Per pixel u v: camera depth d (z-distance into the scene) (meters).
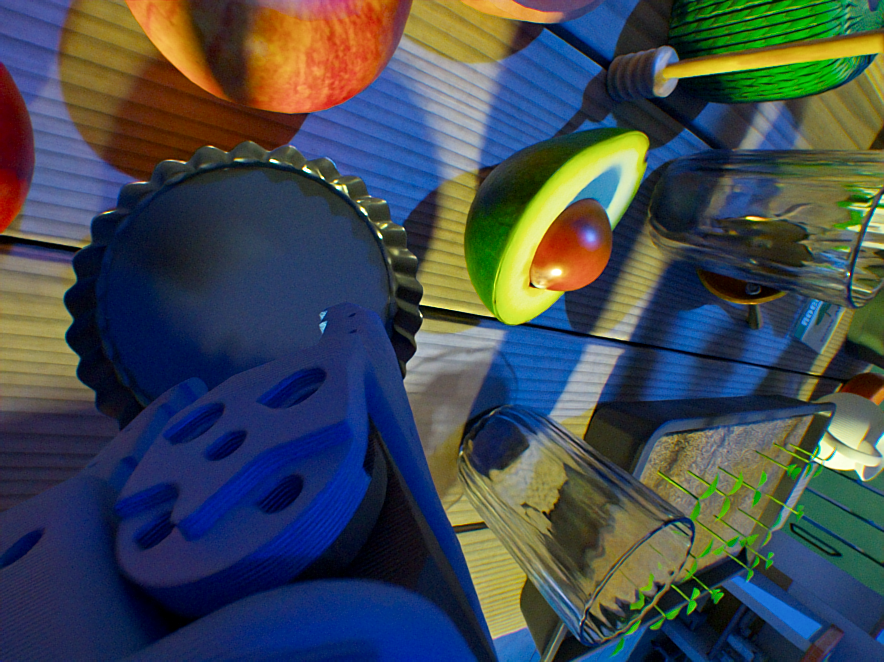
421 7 0.145
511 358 0.224
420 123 0.160
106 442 0.148
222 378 0.158
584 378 0.257
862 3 0.144
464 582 0.057
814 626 2.682
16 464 0.137
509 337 0.218
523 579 0.312
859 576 1.451
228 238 0.143
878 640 2.525
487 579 0.289
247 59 0.082
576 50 0.179
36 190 0.116
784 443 0.365
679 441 0.260
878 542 1.404
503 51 0.164
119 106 0.118
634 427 0.239
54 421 0.138
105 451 0.075
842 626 2.685
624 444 0.242
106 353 0.137
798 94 0.172
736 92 0.186
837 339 0.454
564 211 0.147
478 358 0.213
